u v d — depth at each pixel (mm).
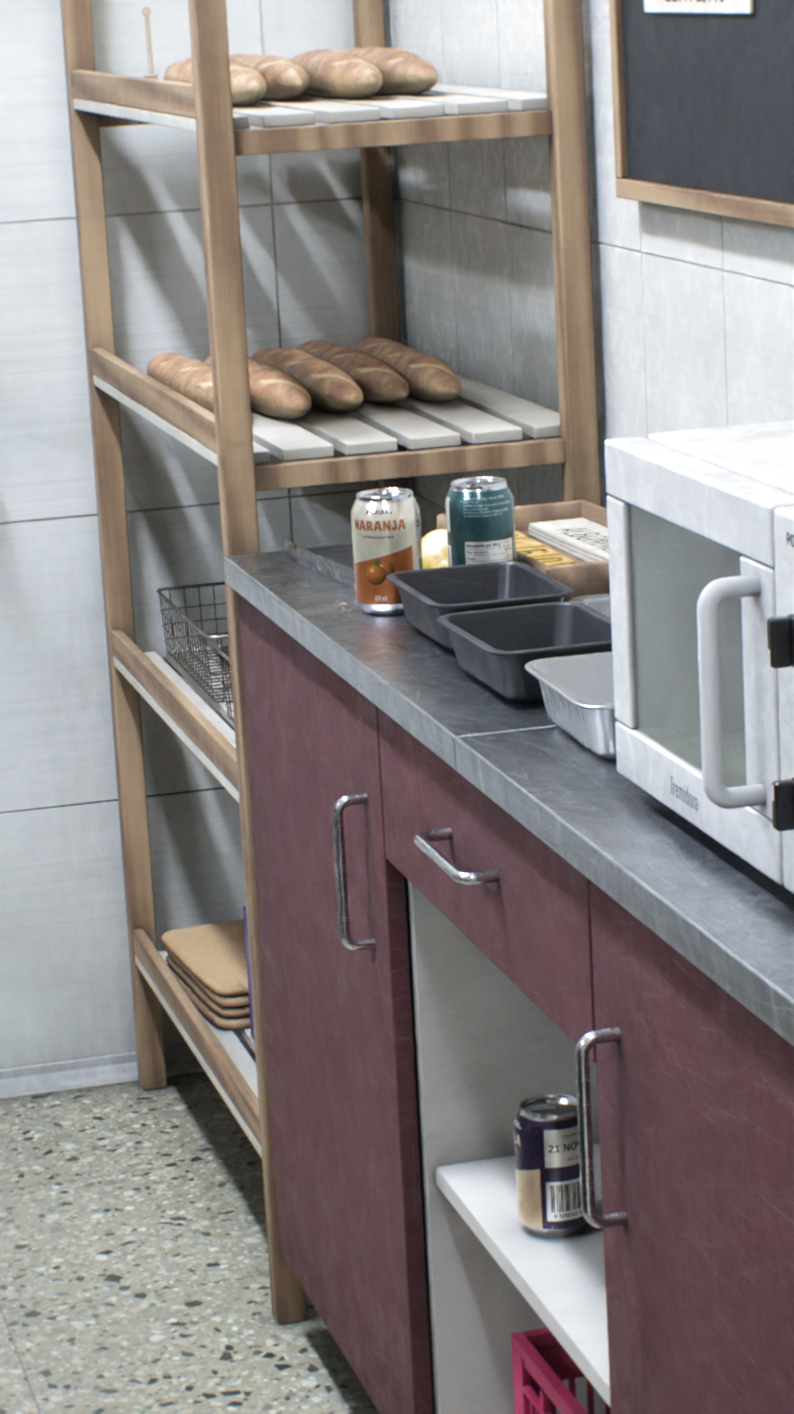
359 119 3562
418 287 4395
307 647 3189
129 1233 4083
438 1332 3120
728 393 3277
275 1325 3785
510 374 4017
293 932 3460
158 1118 4486
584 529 3477
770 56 3018
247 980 4214
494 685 2809
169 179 4425
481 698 2814
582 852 2364
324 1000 3344
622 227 3543
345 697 3106
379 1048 3123
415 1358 3132
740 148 3117
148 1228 4096
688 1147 2237
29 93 4355
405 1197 3095
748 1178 2122
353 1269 3345
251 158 4447
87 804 4571
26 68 4347
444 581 3141
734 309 3236
